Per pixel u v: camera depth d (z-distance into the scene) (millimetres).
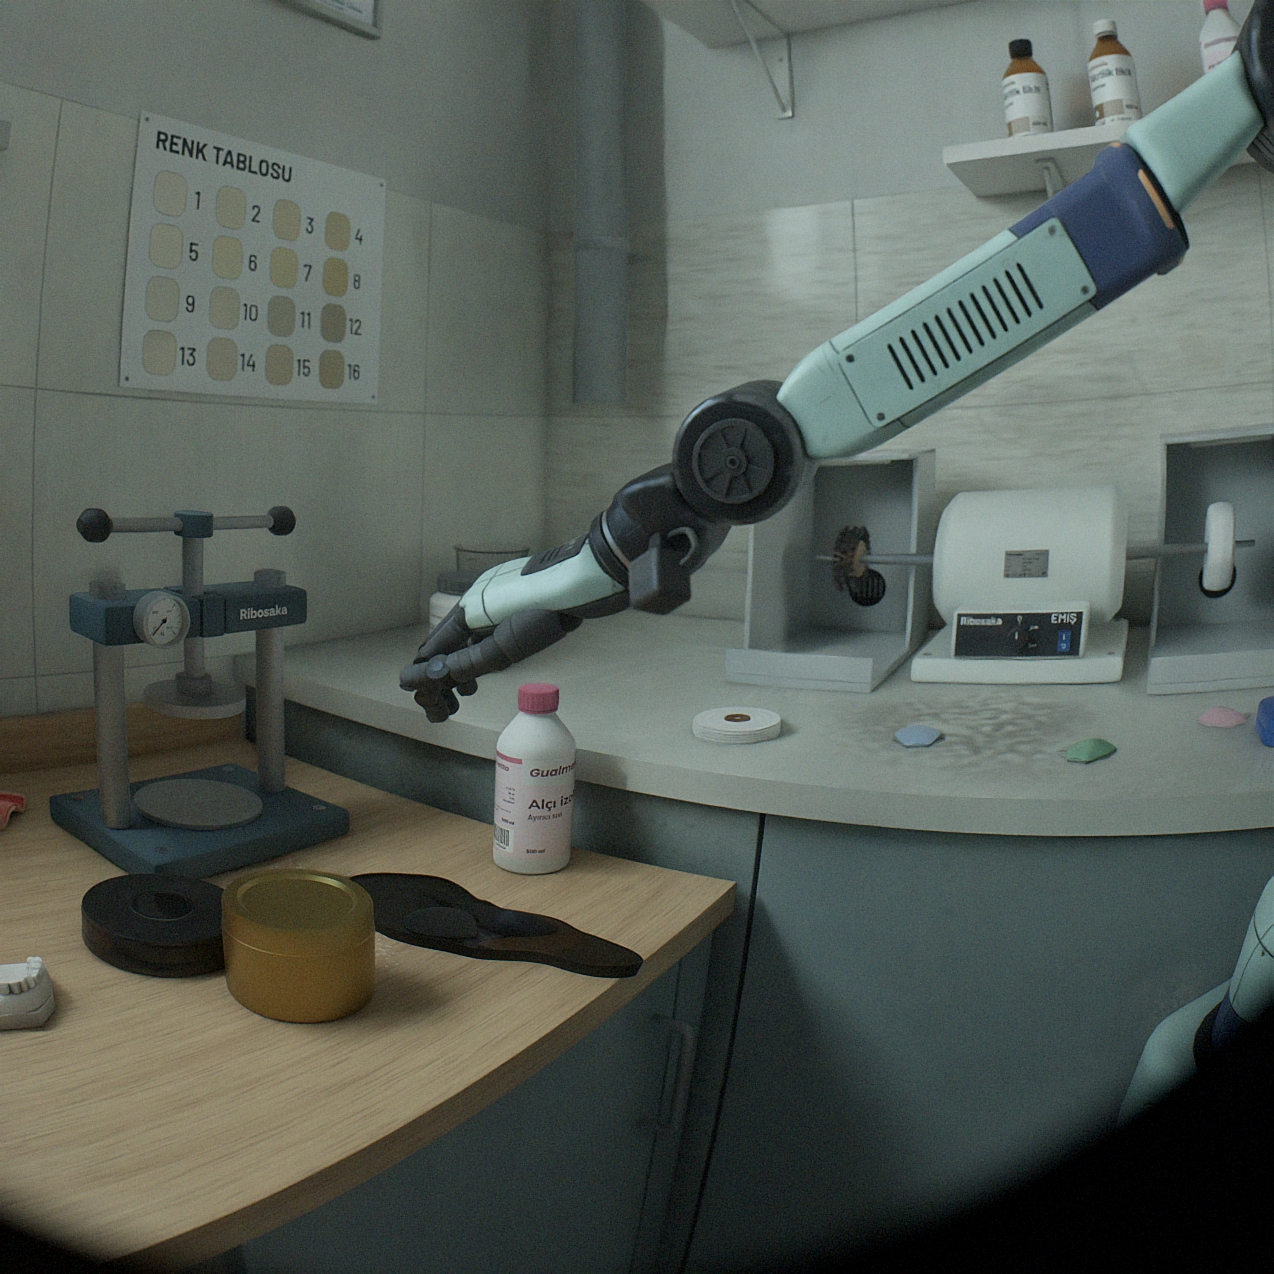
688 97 1579
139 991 463
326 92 1319
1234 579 873
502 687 1003
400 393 1366
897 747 725
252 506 1139
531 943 574
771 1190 553
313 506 1214
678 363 1506
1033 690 822
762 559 1091
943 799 597
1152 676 724
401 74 1442
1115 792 526
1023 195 1227
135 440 1025
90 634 703
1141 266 413
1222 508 815
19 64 962
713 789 711
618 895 661
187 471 1073
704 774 720
